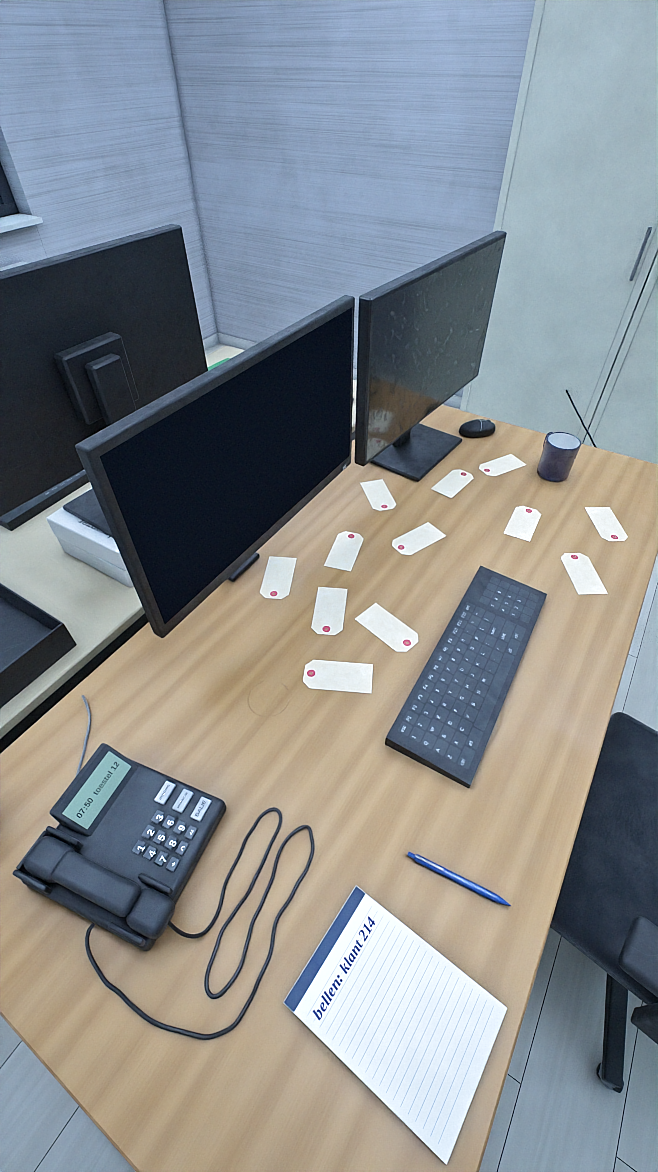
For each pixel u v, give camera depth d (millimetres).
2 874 690
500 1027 579
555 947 1238
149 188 2878
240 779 777
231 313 3546
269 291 3275
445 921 650
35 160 2368
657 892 884
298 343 794
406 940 630
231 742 818
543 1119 1041
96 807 709
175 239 938
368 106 2378
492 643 927
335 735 825
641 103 1597
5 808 750
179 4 2537
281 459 879
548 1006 1163
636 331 1970
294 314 3281
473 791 762
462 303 1185
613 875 903
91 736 827
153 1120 531
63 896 645
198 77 2702
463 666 891
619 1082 1015
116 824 705
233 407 724
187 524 737
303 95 2493
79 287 832
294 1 2284
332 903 664
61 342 844
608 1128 1032
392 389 1100
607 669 908
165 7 2579
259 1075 554
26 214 2459
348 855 703
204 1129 527
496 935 639
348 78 2353
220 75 2638
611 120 1655
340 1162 510
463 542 1141
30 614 987
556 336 2128
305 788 767
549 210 1884
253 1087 548
